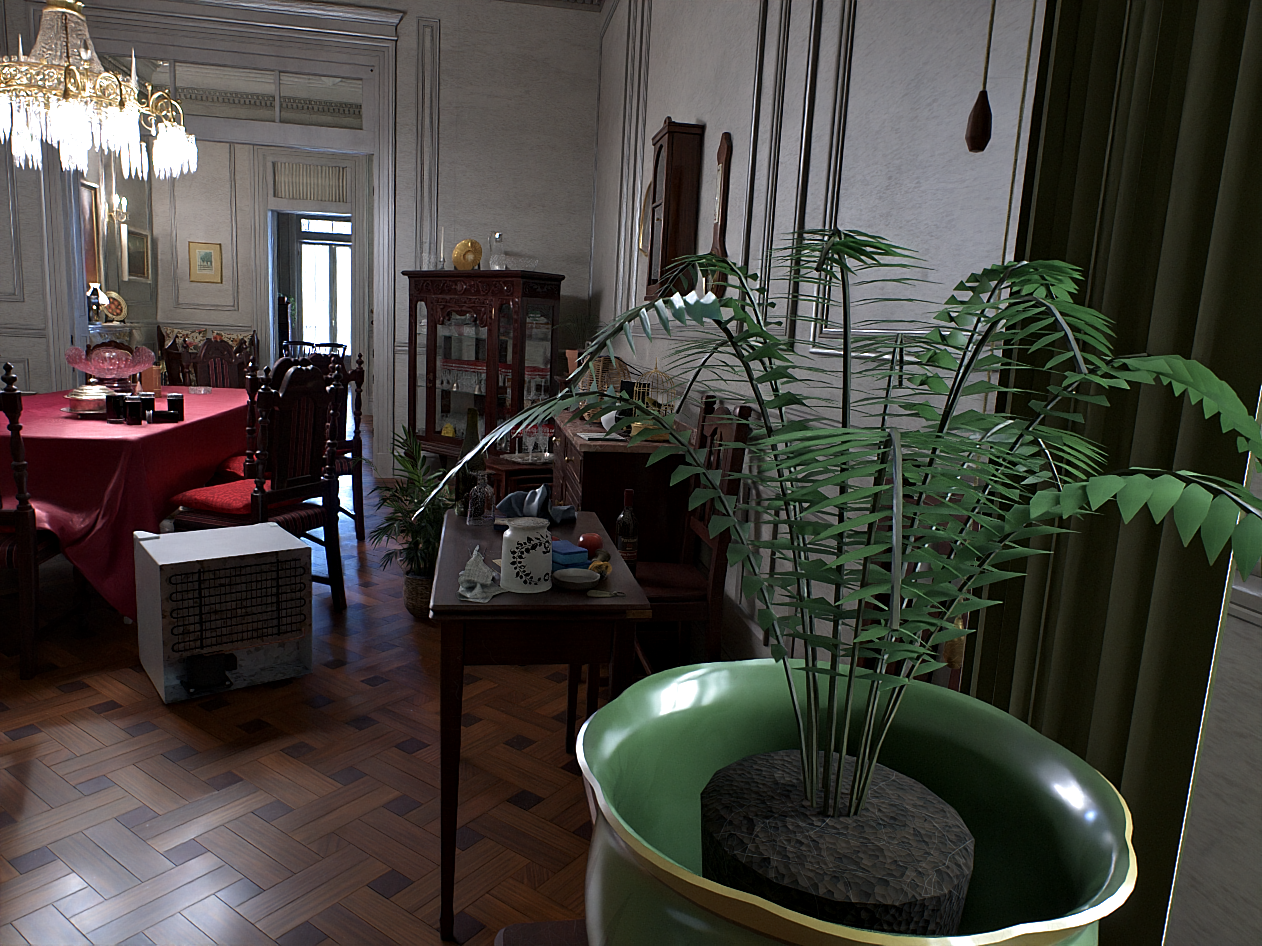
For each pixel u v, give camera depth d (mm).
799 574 339
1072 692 822
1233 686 985
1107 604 791
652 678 474
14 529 2923
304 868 1985
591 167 6671
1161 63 725
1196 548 690
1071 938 311
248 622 2845
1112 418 776
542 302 5704
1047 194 873
